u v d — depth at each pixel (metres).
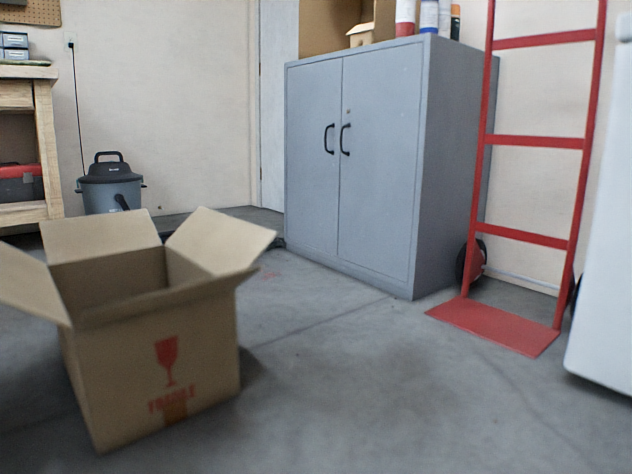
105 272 0.985
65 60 2.110
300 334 1.125
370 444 0.714
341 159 1.529
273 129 2.729
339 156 1.536
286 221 1.896
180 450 0.685
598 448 0.679
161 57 2.458
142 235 1.072
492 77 1.424
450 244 1.446
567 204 1.331
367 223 1.467
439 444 0.712
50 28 2.024
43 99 1.640
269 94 2.708
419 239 1.305
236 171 2.985
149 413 0.710
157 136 2.549
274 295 1.394
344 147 1.506
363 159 1.436
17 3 1.862
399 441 0.721
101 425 0.649
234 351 0.820
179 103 2.599
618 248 0.760
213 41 2.659
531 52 1.346
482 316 1.233
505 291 1.452
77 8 2.088
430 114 1.213
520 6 1.345
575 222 1.054
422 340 1.098
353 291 1.442
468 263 1.348
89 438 0.696
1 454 0.632
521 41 1.102
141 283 1.057
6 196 1.751
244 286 1.469
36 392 0.813
